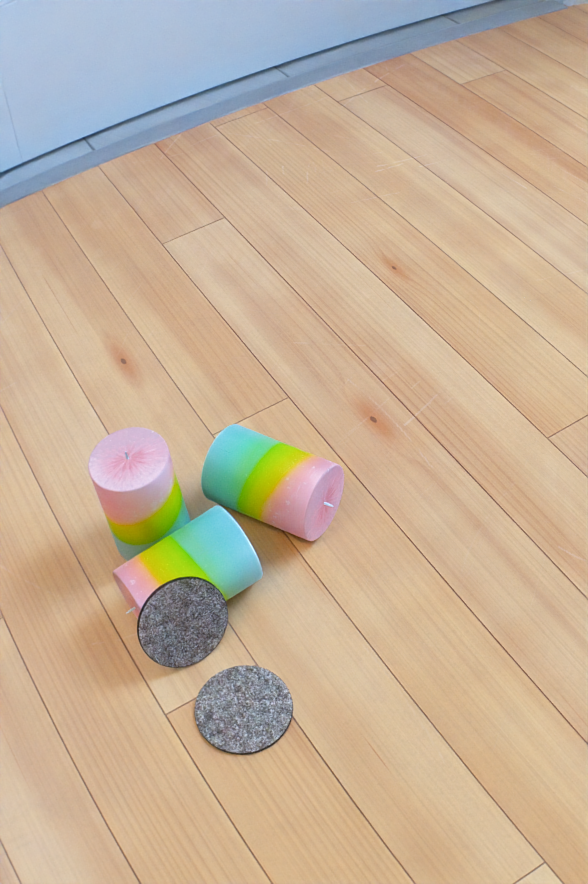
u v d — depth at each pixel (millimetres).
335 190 1183
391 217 1143
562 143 1250
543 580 815
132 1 1192
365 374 974
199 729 724
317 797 692
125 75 1260
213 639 768
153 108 1321
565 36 1468
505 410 940
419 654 771
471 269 1078
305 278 1072
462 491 877
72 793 688
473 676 757
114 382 973
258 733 722
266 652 773
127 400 956
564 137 1261
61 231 1148
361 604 802
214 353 998
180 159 1243
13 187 1217
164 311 1042
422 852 663
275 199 1173
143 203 1179
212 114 1313
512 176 1198
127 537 797
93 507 869
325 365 983
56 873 644
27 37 1134
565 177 1197
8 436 928
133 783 696
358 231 1127
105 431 930
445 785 697
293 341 1007
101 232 1142
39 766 701
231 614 796
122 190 1201
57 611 796
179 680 755
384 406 946
